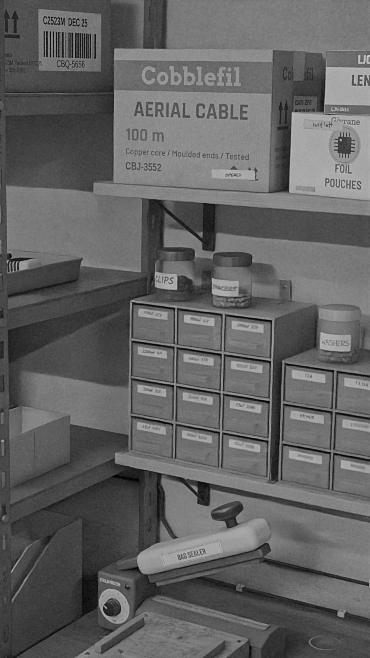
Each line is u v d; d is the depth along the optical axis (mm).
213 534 1945
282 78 1851
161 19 2131
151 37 2112
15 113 1831
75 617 2212
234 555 1938
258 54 1822
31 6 1924
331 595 2168
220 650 1863
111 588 2041
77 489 2089
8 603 1954
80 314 2352
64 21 1995
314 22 2008
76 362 2376
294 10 2022
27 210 2377
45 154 2332
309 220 2071
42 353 2416
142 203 2216
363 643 2036
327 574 2147
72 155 2300
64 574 2166
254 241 2132
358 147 1761
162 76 1900
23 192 2374
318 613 2147
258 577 2241
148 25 2149
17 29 1903
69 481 2066
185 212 2194
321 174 1813
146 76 1912
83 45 2043
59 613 2167
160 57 1896
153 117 1919
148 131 1927
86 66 2057
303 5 2013
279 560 2212
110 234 2285
